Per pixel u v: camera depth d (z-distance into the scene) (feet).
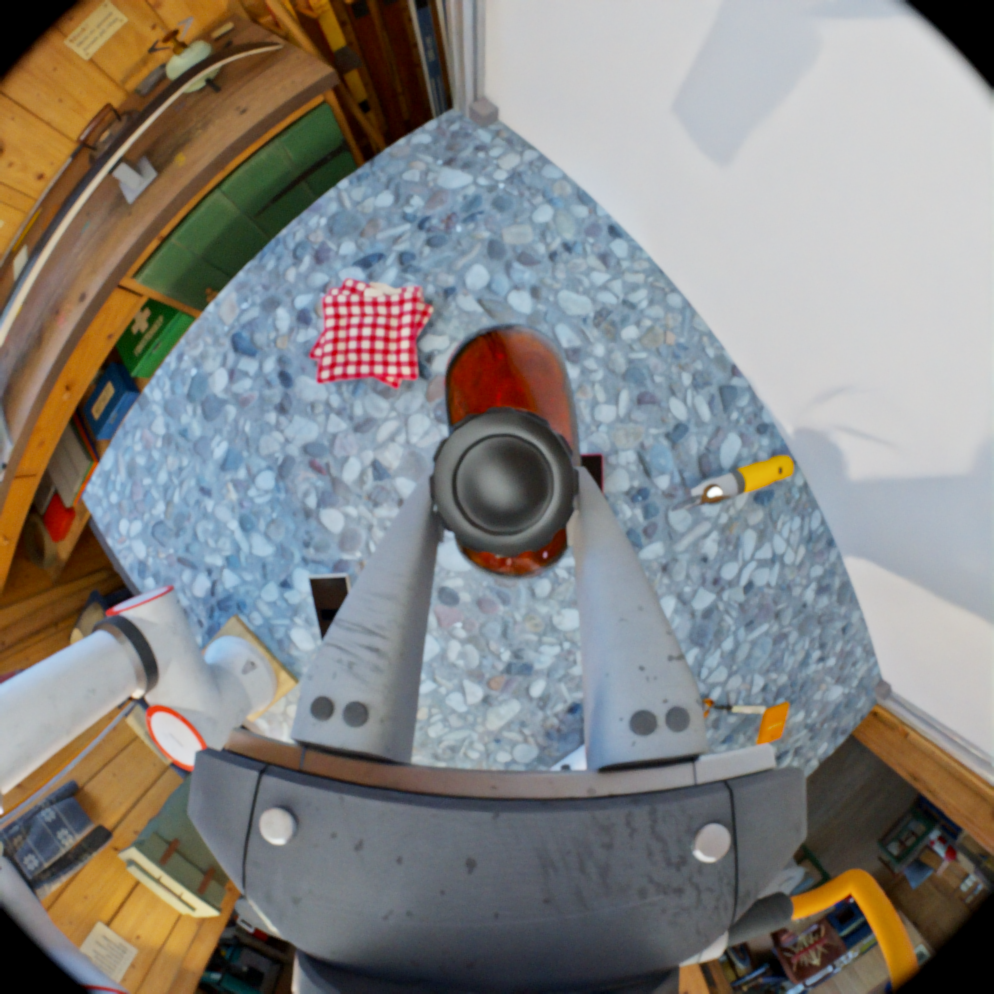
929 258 0.585
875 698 2.251
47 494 2.968
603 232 1.826
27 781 1.561
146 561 1.947
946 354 0.718
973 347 0.599
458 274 1.837
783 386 1.680
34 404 1.633
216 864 2.350
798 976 3.651
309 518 1.948
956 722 1.323
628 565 0.270
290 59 1.429
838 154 0.617
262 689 1.862
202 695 1.432
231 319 1.817
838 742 2.281
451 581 2.001
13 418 1.613
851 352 1.138
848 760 5.482
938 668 1.428
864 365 1.113
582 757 1.550
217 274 2.439
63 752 2.208
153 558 1.946
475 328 1.871
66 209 1.170
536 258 1.837
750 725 2.185
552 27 0.909
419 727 2.095
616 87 1.033
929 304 0.682
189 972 1.325
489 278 1.844
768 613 2.087
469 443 0.270
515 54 1.168
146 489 1.900
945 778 1.712
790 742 2.234
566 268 1.846
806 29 0.355
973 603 1.005
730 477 1.825
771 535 2.031
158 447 1.877
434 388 1.898
